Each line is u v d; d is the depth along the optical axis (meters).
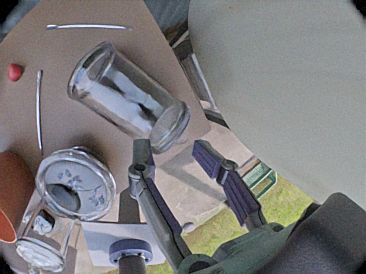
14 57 0.102
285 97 0.179
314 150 0.175
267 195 2.014
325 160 0.160
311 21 0.081
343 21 0.051
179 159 1.204
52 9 0.102
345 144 0.115
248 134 0.360
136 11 0.152
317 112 0.139
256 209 0.055
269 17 0.120
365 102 0.070
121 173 0.231
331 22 0.063
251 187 1.385
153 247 0.476
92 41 0.148
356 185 0.112
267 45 0.152
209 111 0.791
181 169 1.247
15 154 0.145
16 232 0.090
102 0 0.128
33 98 0.140
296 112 0.174
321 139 0.152
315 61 0.106
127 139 0.216
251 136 0.351
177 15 0.577
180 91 0.218
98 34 0.148
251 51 0.184
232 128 0.433
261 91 0.222
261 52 0.169
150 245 0.459
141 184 0.059
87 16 0.131
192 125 0.246
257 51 0.174
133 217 0.553
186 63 0.824
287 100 0.179
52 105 0.156
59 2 0.102
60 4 0.104
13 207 0.098
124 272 0.321
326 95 0.114
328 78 0.102
